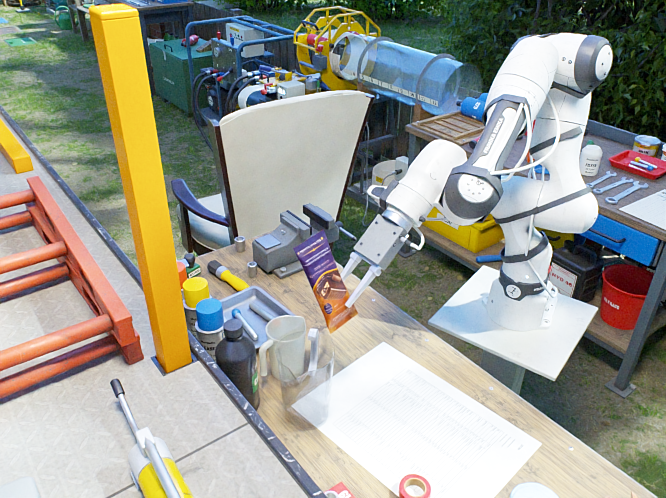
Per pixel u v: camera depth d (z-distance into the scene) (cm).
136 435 85.0
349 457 113.1
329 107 202.6
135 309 122.7
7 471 88.7
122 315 101.9
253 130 192.0
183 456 91.3
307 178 219.3
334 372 132.7
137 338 106.8
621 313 235.0
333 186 229.4
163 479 78.5
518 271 144.1
